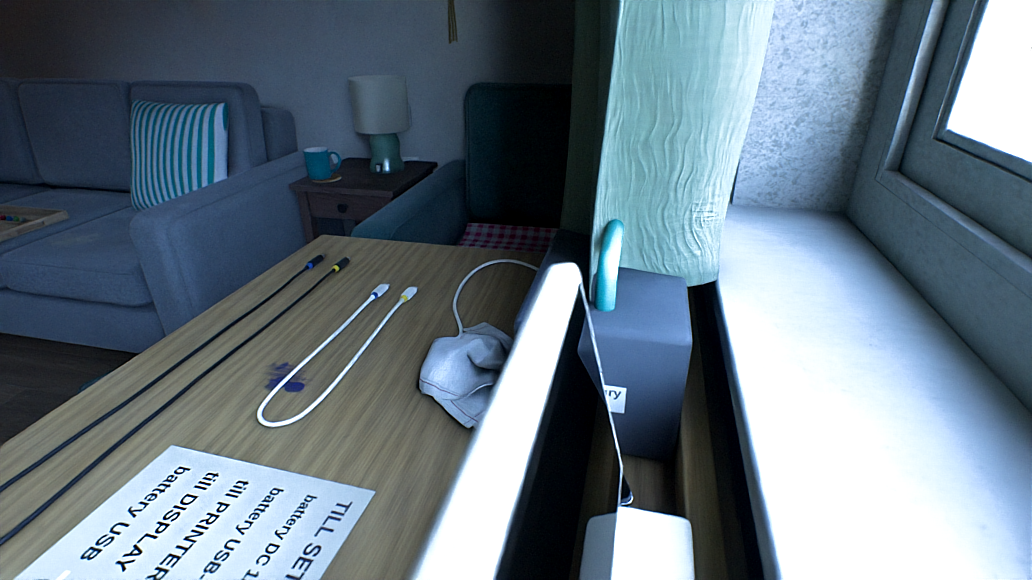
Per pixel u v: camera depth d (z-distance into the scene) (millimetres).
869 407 321
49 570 345
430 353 530
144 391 510
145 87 1954
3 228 1783
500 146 1689
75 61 2293
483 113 1660
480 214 1782
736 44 387
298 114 2168
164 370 543
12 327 1772
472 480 129
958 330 398
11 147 2163
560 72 1875
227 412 485
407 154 2137
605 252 405
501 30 1858
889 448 291
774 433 302
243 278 1712
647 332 381
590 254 413
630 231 468
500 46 1882
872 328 403
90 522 378
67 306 1664
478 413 469
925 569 227
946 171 463
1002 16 434
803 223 607
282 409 489
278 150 2051
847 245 548
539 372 169
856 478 272
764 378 348
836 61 577
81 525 376
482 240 1637
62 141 2100
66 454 438
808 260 515
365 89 1753
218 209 1588
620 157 447
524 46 1864
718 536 322
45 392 1719
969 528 245
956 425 307
